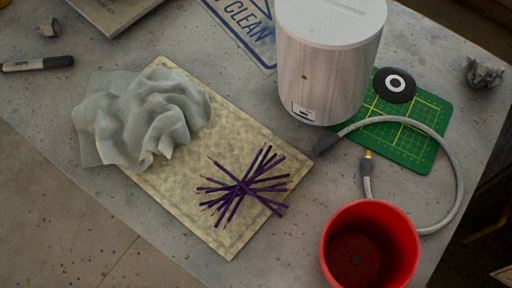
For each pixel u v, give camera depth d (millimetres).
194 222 515
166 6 675
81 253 1278
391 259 460
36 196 1364
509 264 725
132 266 1260
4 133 1475
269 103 589
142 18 665
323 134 567
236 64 619
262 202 507
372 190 531
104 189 540
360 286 473
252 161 506
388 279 439
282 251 501
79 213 1336
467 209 671
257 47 630
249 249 503
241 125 571
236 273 491
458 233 762
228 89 601
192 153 555
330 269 482
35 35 661
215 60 623
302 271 490
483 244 731
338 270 481
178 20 660
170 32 650
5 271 1249
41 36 659
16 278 1239
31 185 1382
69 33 659
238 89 600
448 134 562
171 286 1233
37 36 660
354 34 405
